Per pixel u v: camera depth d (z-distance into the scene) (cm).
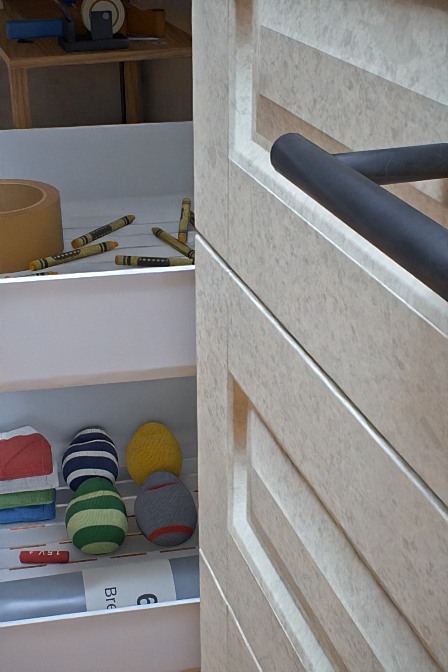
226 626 56.4
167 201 93.6
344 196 22.6
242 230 43.4
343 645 39.3
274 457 45.5
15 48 185.4
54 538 90.8
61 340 60.6
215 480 53.9
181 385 103.2
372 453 33.7
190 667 74.8
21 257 79.6
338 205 22.8
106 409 102.9
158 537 87.9
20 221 78.3
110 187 92.2
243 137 42.9
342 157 25.0
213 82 44.1
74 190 91.7
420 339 29.2
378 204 21.5
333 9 32.7
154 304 60.6
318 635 44.0
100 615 70.9
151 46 187.2
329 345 35.9
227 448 50.9
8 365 60.7
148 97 254.4
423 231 19.9
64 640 71.3
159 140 91.1
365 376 33.3
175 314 61.2
